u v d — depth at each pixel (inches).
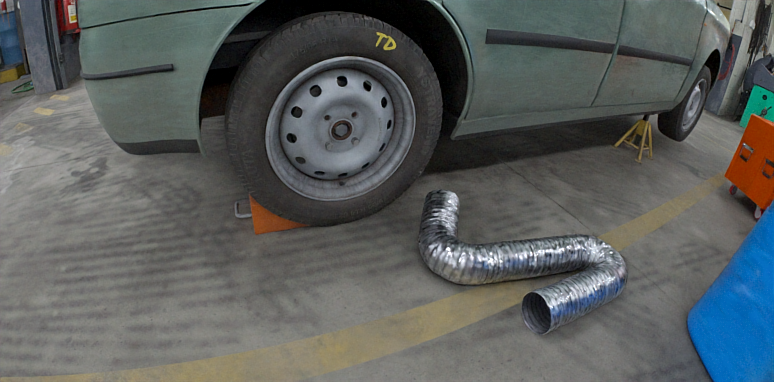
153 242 32.20
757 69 135.82
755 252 19.78
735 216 48.59
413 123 35.78
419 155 37.59
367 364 24.25
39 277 24.18
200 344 23.38
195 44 22.59
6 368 15.33
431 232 33.39
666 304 30.16
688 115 70.72
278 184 32.44
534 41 34.85
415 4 33.14
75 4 78.17
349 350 25.20
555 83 41.16
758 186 47.32
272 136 30.24
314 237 36.58
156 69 22.76
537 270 31.75
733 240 41.41
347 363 24.15
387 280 32.27
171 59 22.93
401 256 35.38
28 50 65.56
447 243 31.79
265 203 32.98
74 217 32.91
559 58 38.38
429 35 37.70
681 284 32.85
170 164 46.31
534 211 44.89
